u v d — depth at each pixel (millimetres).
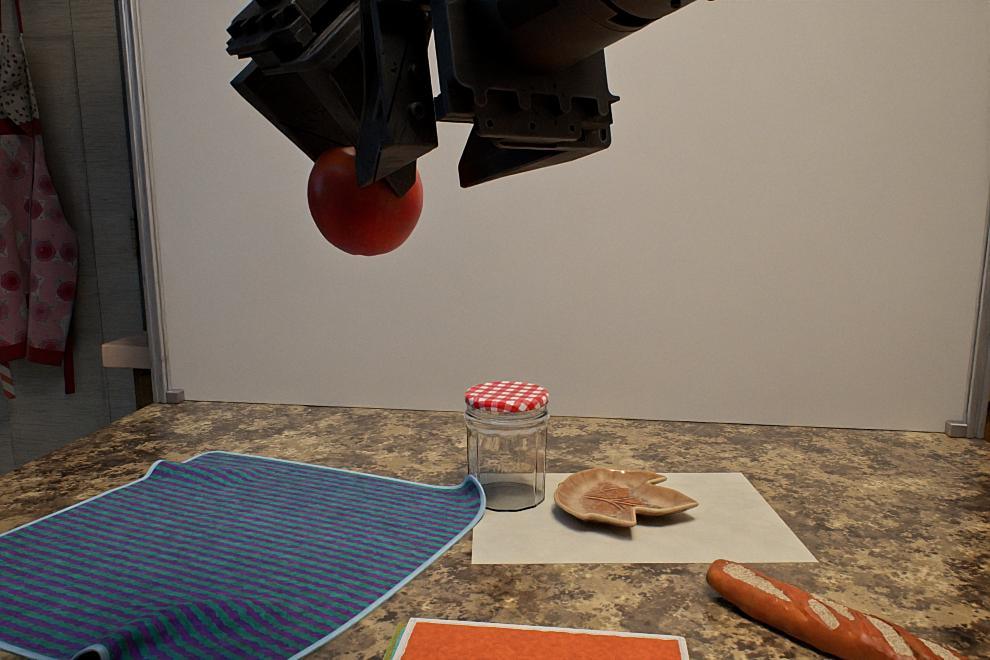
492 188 1045
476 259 1067
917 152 960
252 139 1082
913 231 977
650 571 658
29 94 1881
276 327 1129
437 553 686
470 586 634
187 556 682
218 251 1121
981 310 965
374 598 612
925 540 714
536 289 1062
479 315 1081
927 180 964
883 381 1016
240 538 716
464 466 900
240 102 1075
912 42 938
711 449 956
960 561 675
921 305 992
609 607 603
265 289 1121
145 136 1089
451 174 1050
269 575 649
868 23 941
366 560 674
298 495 813
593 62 315
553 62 285
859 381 1021
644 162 1010
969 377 993
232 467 891
